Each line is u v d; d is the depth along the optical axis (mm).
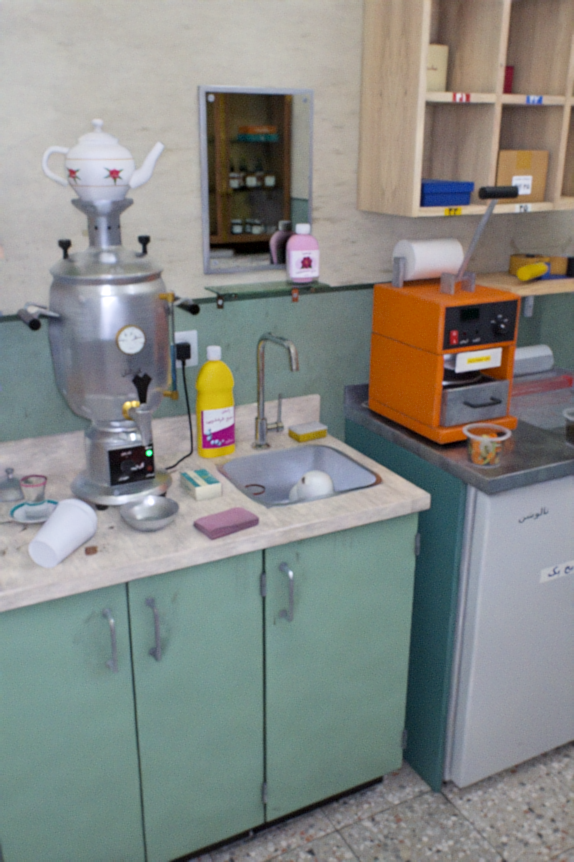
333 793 1949
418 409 1929
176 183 1803
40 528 1602
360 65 1920
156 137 1753
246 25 1769
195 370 1963
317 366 2121
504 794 2093
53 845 1615
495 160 1895
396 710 1963
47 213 1697
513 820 2014
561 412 2132
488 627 1903
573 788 2114
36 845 1596
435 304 1812
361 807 2051
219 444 1948
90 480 1705
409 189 1829
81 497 1681
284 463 2003
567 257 2210
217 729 1720
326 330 2100
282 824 1999
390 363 2002
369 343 2175
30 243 1699
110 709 1579
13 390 1776
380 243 2096
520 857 1910
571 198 2169
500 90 1843
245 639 1681
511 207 1960
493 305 1861
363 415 2112
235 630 1662
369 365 2197
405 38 1760
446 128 2005
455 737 2028
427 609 1995
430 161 2078
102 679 1549
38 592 1404
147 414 1529
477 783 2129
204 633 1628
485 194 1718
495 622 1909
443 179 2045
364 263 2092
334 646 1804
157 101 1731
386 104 1855
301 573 1696
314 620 1753
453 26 1928
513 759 2110
